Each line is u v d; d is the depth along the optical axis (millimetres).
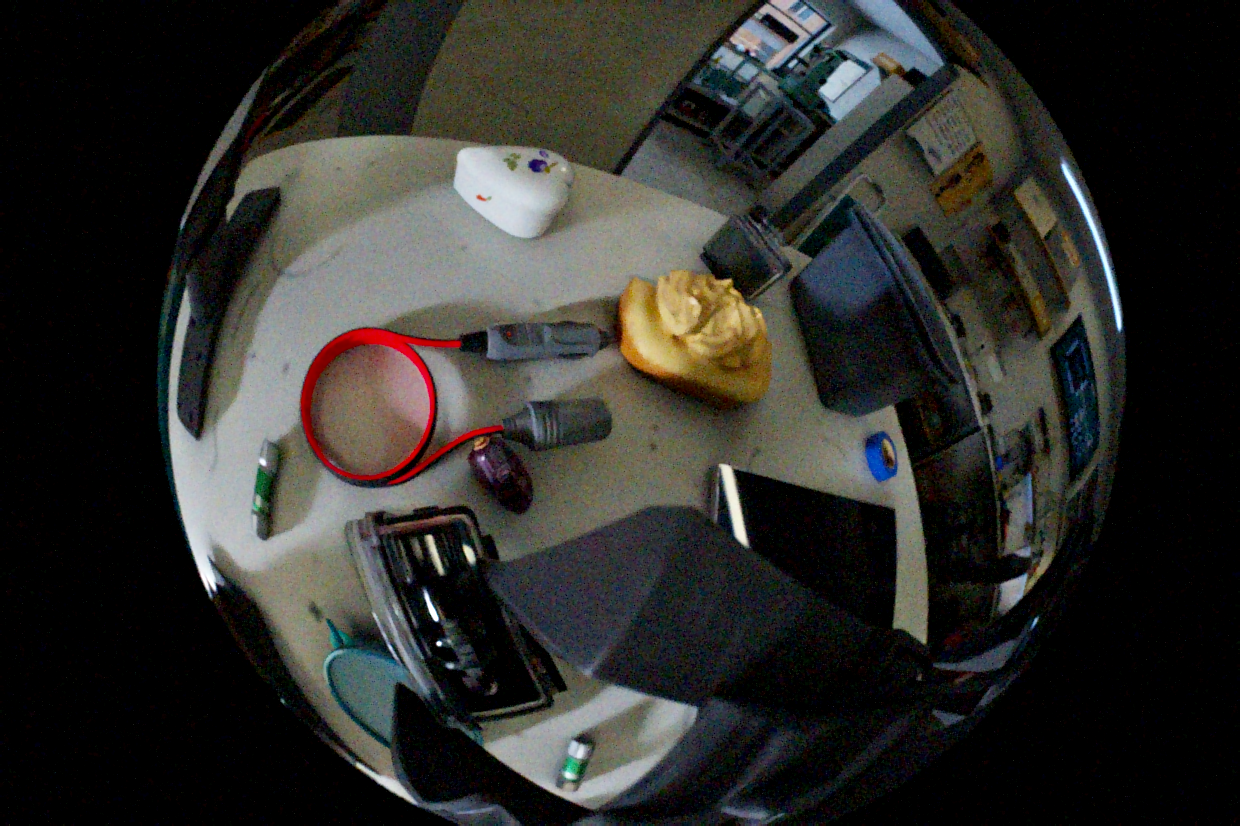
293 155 156
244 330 111
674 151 2375
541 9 723
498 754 92
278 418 118
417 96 987
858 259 331
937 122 1130
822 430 338
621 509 205
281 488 106
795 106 2125
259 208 116
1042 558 843
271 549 84
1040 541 980
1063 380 1069
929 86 936
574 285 259
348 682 62
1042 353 1346
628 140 1402
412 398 170
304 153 165
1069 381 986
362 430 148
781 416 312
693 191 2180
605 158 1473
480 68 906
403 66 797
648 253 316
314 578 97
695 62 1057
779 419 309
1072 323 914
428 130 1084
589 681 146
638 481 218
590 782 98
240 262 104
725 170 2685
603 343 228
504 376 204
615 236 305
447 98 979
